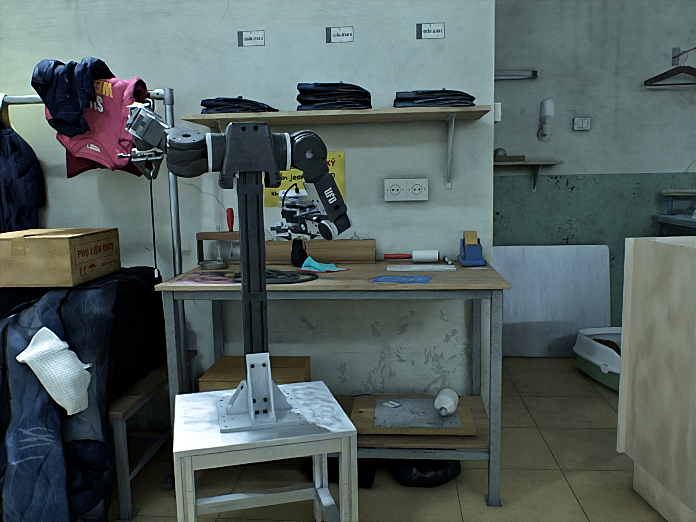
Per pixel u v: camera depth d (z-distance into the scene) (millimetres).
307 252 2510
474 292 1987
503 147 3805
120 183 2637
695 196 3742
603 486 2188
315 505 1959
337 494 2176
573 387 3221
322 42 2485
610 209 3797
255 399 1653
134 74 2570
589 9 3655
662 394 1971
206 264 2395
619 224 3804
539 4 3677
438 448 2284
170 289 2052
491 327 1996
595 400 3027
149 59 2556
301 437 1524
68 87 2181
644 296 2064
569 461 2387
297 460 2448
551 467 2341
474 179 2503
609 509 2035
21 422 1778
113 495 2197
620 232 3810
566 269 3774
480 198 2511
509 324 3792
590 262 3763
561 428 2702
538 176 3810
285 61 2508
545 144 3781
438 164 2508
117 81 2253
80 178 2650
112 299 2016
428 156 2508
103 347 1956
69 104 2190
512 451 2487
